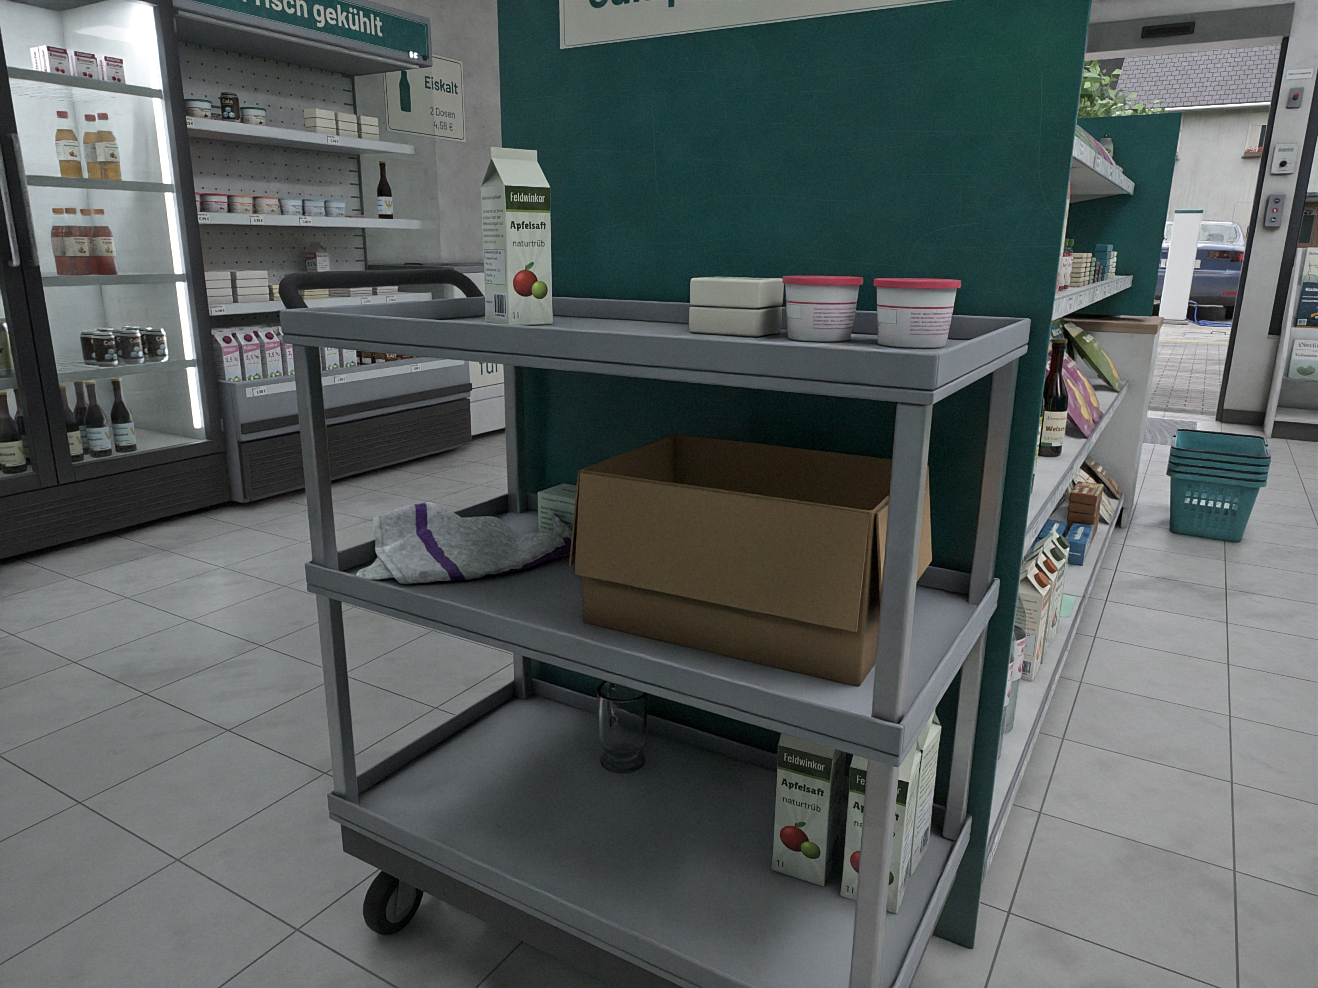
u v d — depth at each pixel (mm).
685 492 974
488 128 5266
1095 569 2478
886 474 1111
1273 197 4975
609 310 1375
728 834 1257
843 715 829
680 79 1255
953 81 1077
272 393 3428
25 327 2752
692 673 907
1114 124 3040
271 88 3943
